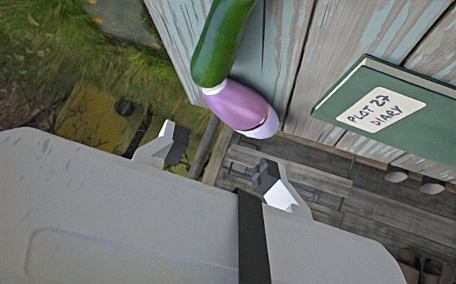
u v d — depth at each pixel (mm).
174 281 105
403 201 1647
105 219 106
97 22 1948
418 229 1600
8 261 85
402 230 1606
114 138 3184
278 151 1758
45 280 86
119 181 119
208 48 335
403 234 1596
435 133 379
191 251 113
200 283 109
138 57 2040
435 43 277
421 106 338
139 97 2864
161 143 156
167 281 104
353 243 161
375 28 285
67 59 2712
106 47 2161
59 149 116
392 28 278
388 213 1630
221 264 116
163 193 125
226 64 356
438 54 288
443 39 271
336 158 1732
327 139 560
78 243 99
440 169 512
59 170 110
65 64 2819
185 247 113
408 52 299
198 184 138
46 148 114
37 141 114
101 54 2263
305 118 511
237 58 413
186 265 111
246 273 105
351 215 1635
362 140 513
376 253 165
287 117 535
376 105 367
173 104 2721
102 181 115
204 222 125
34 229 93
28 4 1959
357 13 276
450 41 271
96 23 1973
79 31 2057
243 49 389
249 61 410
